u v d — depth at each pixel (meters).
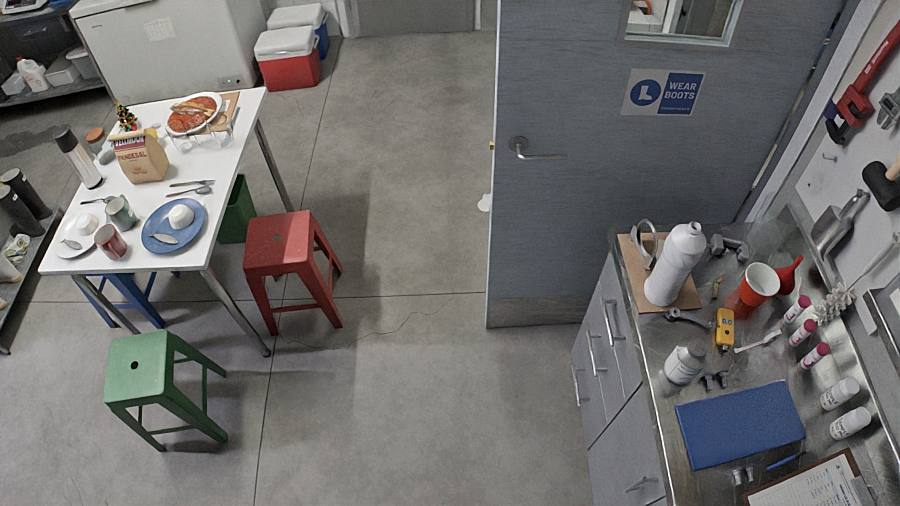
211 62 2.924
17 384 1.868
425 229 2.396
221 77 3.023
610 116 1.201
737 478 0.867
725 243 1.228
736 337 1.077
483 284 2.200
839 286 0.963
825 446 0.894
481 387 1.910
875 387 0.887
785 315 1.093
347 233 2.391
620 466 1.267
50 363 1.945
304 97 3.091
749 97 1.144
